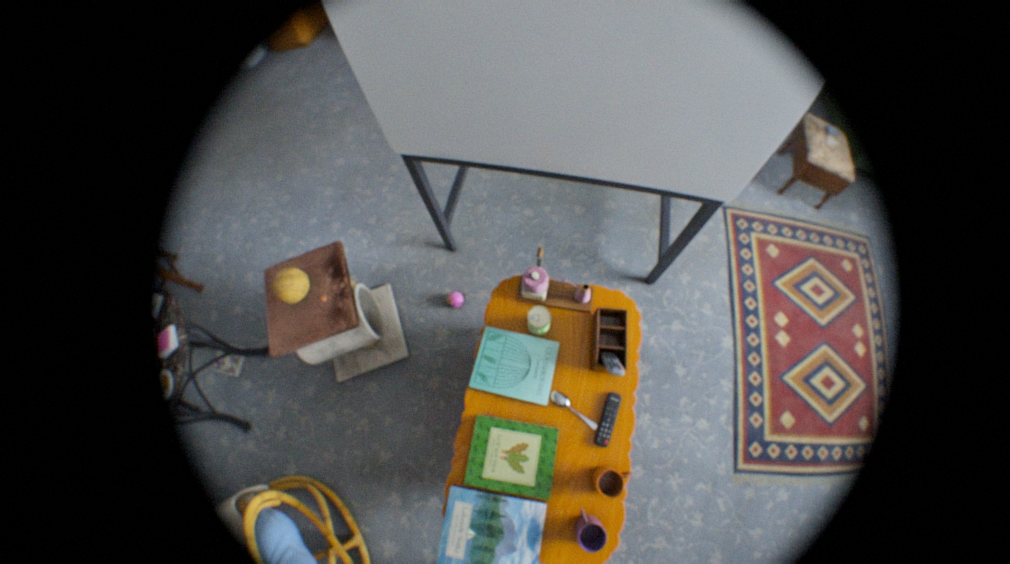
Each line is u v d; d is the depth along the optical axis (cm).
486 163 109.4
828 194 174.3
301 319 116.1
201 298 175.0
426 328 166.0
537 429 99.4
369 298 142.9
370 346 158.3
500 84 78.3
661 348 160.1
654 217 185.5
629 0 54.3
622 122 82.1
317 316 116.4
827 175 162.0
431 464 144.4
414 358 160.9
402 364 160.0
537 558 86.8
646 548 130.4
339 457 145.4
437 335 164.7
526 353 108.7
